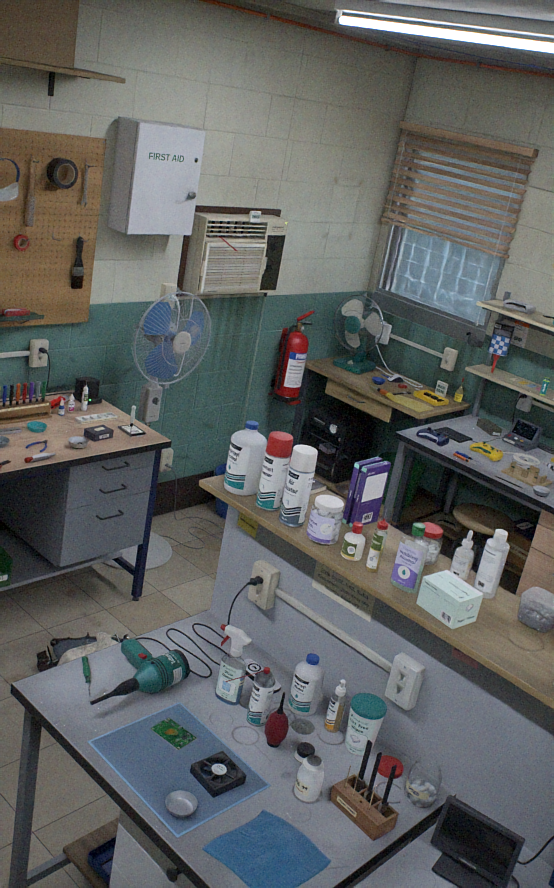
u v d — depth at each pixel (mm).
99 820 2913
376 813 1988
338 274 5224
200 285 4331
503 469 4335
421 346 5243
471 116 4828
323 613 2377
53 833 2833
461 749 2130
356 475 2308
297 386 5069
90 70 3640
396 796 2113
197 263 4310
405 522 5396
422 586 2027
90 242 3910
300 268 4974
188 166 3978
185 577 4375
